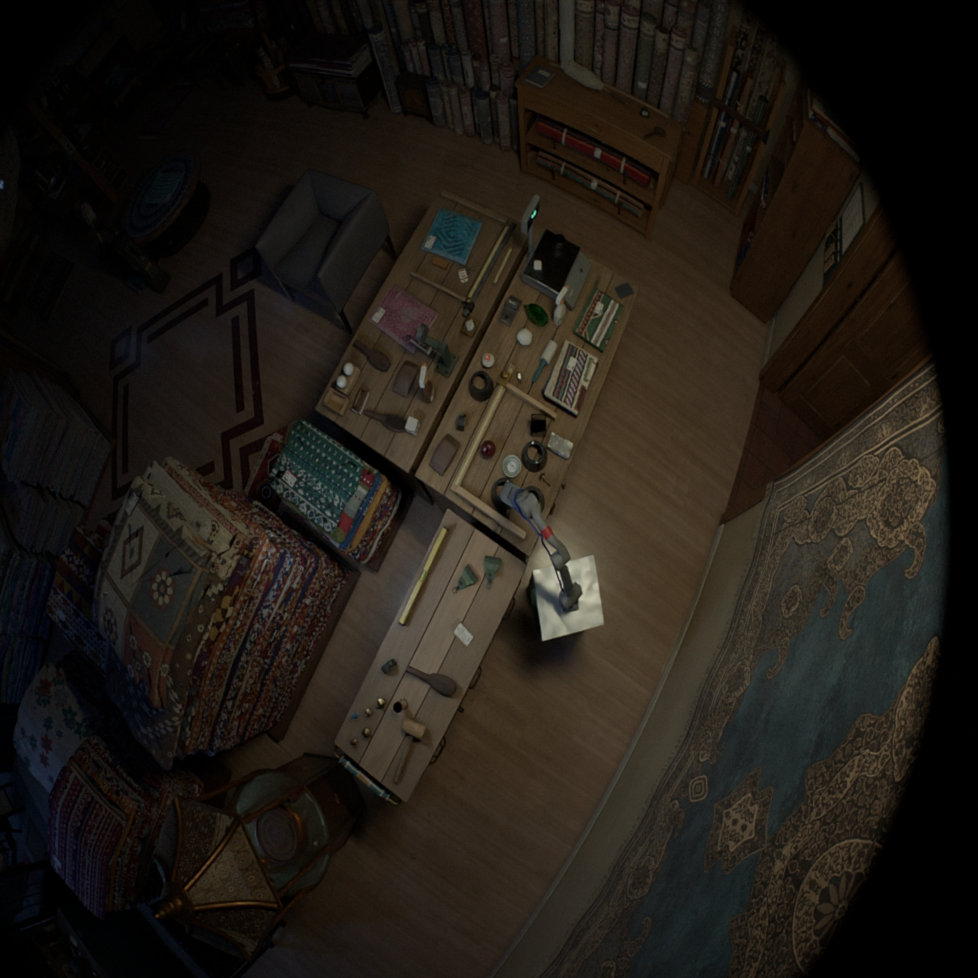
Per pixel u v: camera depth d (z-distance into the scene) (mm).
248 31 4277
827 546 1341
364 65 3602
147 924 3359
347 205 3193
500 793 3051
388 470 3302
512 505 2265
